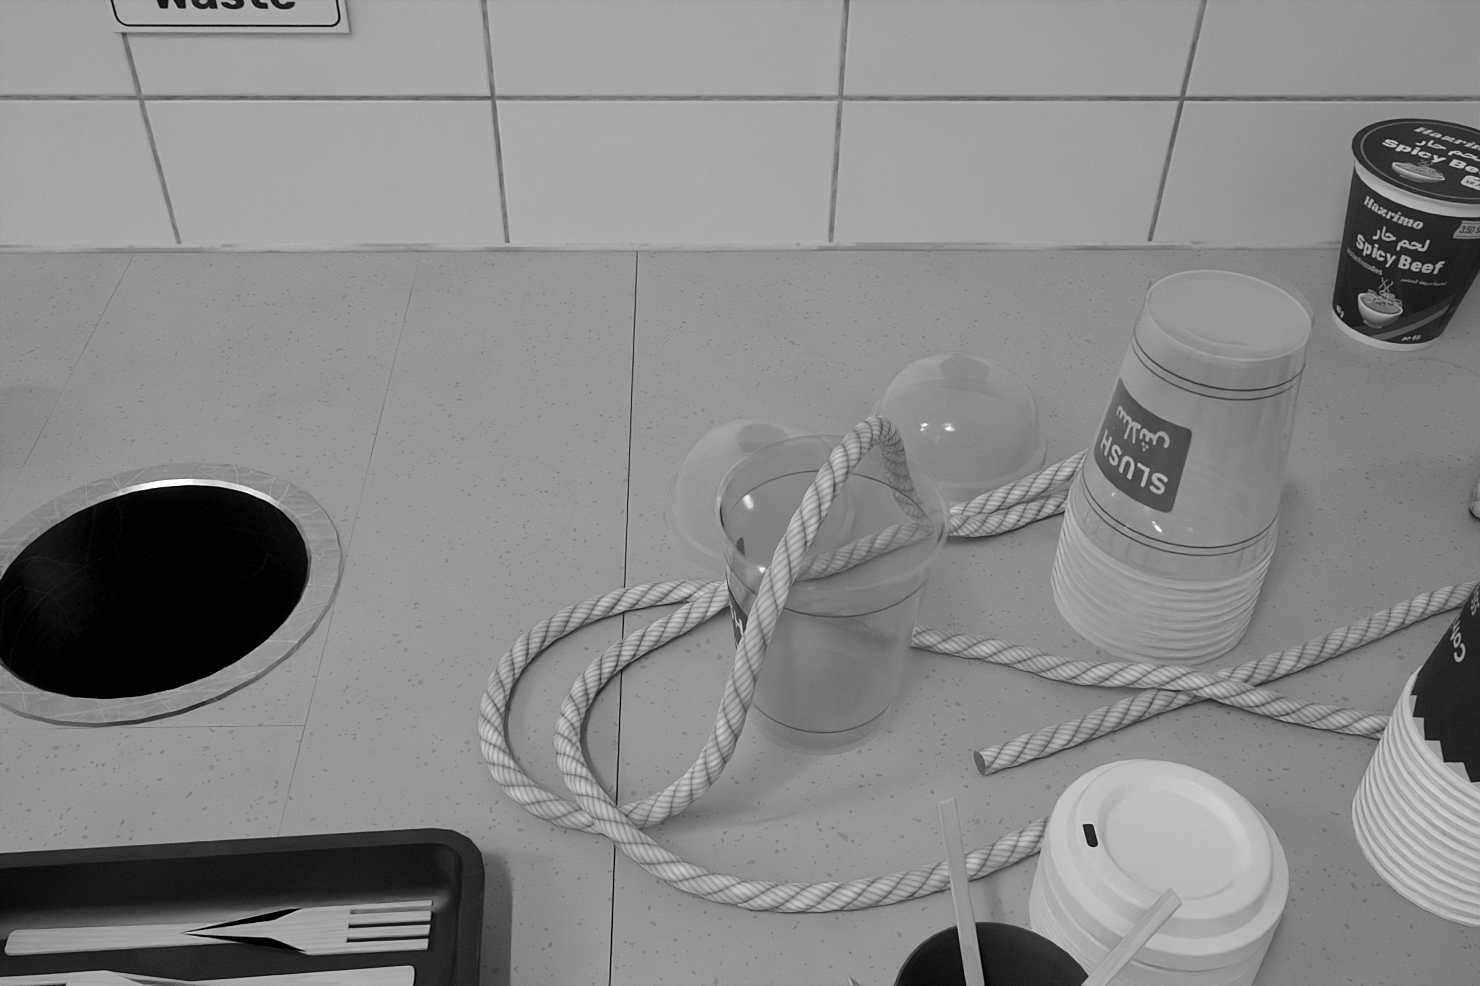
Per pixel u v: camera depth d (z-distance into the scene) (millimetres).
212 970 535
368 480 749
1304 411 805
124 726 625
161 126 857
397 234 909
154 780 604
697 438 778
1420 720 543
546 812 585
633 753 619
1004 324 863
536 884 569
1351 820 598
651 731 628
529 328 853
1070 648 668
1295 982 543
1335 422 798
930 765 616
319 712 633
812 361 832
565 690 644
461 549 711
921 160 887
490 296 877
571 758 592
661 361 830
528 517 729
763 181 893
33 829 585
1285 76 859
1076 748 624
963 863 453
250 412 789
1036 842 578
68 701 633
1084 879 518
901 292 887
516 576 698
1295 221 922
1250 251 929
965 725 633
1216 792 539
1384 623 669
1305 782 613
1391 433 791
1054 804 602
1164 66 852
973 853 571
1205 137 883
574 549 712
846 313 869
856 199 903
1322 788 610
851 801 602
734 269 904
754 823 593
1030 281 899
